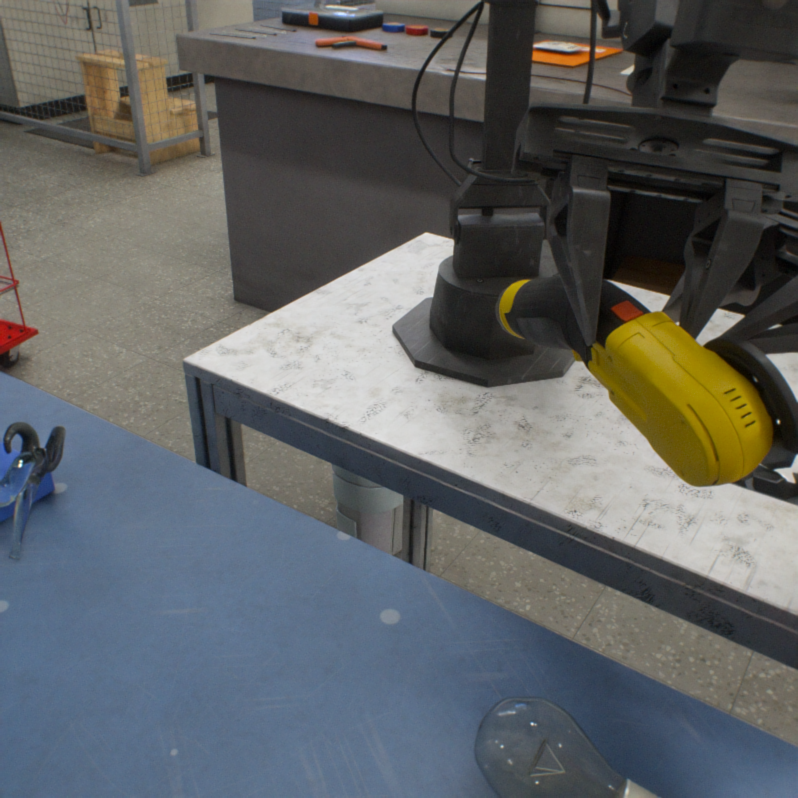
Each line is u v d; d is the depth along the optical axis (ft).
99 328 8.739
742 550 2.125
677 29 1.209
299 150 7.935
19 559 2.022
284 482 6.575
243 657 1.783
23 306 9.142
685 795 1.534
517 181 2.448
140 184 12.860
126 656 1.778
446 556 5.893
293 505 6.336
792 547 2.139
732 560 2.092
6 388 2.691
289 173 8.128
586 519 2.215
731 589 2.018
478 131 6.814
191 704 1.678
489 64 2.616
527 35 2.573
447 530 6.131
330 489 6.513
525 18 2.551
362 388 2.762
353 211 7.894
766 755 1.609
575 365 2.929
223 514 2.183
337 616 1.889
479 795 1.525
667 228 8.402
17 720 1.637
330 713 1.668
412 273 3.588
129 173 13.324
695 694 4.930
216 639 1.823
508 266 2.884
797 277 1.459
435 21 8.969
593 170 1.384
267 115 7.965
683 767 1.583
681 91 1.336
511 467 2.406
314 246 8.364
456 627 1.869
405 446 2.483
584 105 1.359
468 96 6.478
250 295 9.208
